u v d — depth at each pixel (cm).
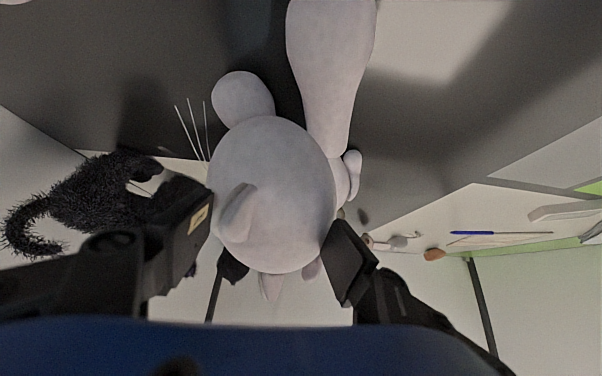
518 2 7.4
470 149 17.7
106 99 15.4
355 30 7.2
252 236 8.0
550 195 24.5
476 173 21.6
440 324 5.3
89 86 14.0
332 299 87.5
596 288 50.2
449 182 24.3
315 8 6.7
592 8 6.8
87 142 22.4
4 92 14.2
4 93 14.3
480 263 94.9
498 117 13.7
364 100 13.9
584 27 7.5
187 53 11.5
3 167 16.9
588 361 48.1
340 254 8.4
